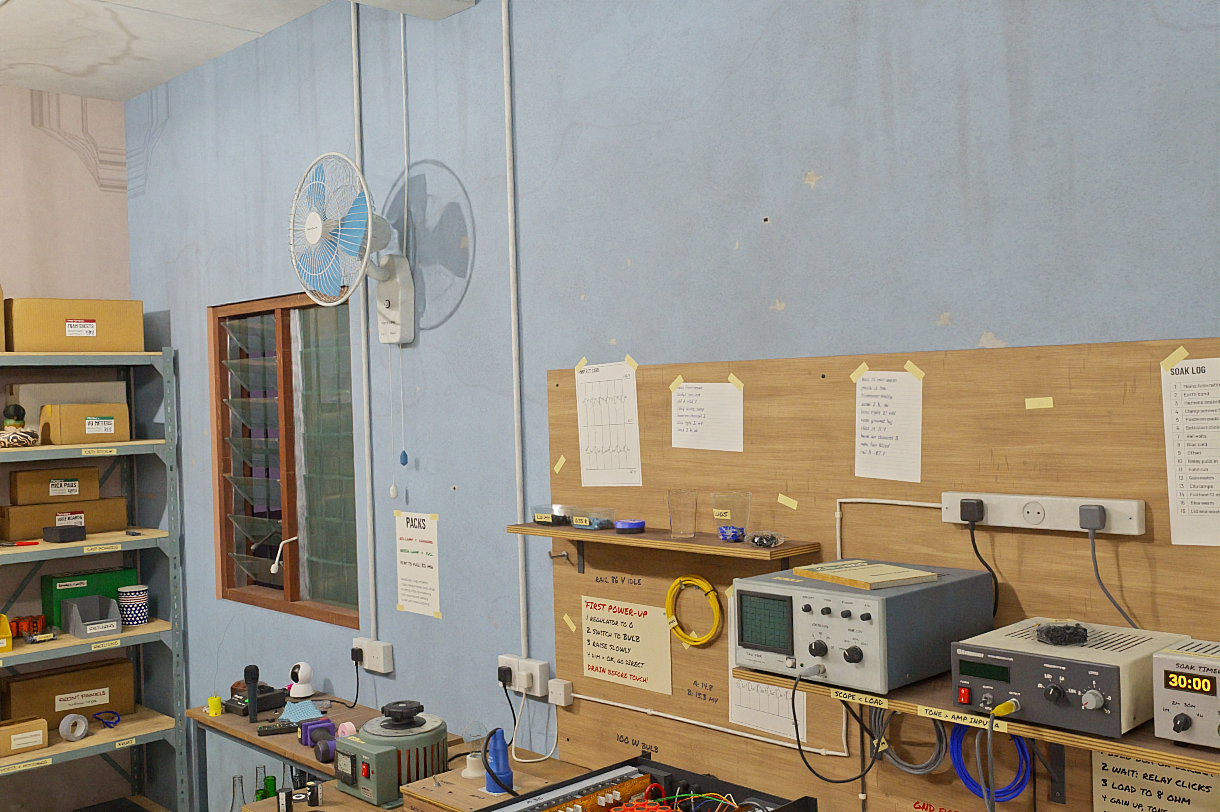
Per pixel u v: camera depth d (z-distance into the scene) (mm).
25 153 4918
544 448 3235
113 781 5131
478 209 3415
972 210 2300
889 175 2431
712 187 2776
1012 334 2248
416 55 3613
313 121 4058
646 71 2919
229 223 4522
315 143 4053
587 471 3085
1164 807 2048
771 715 2668
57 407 4586
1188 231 2014
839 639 2040
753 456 2685
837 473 2522
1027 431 2212
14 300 4478
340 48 3922
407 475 3712
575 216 3119
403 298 3622
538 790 2556
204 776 3915
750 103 2687
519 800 2520
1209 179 1987
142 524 5188
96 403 4895
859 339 2495
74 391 4838
